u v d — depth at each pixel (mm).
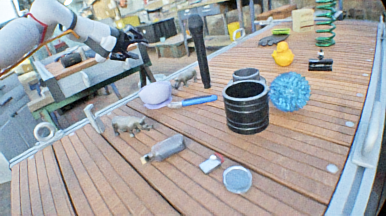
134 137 532
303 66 676
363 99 429
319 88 524
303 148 355
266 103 411
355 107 416
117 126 529
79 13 8138
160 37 4111
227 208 291
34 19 388
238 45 1136
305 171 311
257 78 503
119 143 520
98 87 1321
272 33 1129
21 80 7134
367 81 490
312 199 275
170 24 4212
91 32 500
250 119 407
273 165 341
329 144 345
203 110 573
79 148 543
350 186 260
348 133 354
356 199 239
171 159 418
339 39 852
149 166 415
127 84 3002
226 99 417
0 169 1389
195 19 578
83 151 525
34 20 399
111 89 2970
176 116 576
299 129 406
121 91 2773
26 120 1778
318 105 458
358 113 393
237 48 1082
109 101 2532
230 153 393
